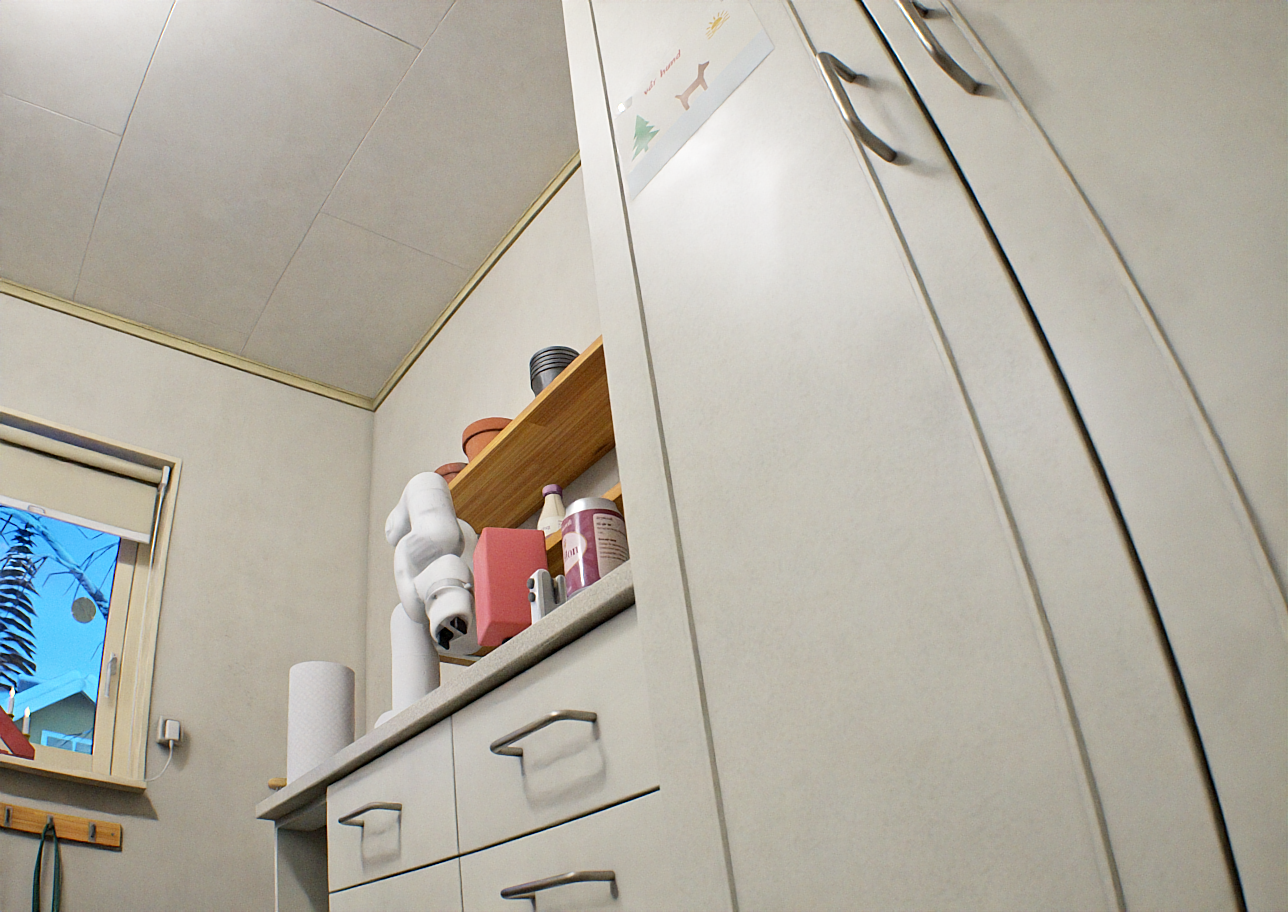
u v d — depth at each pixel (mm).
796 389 589
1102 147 439
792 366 598
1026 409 445
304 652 2466
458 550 1452
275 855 1463
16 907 1584
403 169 2287
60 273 2349
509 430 1736
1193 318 377
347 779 1214
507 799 874
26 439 2183
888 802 446
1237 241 364
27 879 1638
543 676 880
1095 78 450
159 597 2237
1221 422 355
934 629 456
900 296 536
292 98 2036
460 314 2679
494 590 1038
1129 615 370
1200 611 343
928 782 430
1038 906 360
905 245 541
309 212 2355
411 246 2524
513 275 2447
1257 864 286
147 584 2271
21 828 1681
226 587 2402
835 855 461
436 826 975
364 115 2120
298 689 1494
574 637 859
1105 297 420
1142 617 365
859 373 548
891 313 539
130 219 2245
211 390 2682
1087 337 425
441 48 1994
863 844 449
